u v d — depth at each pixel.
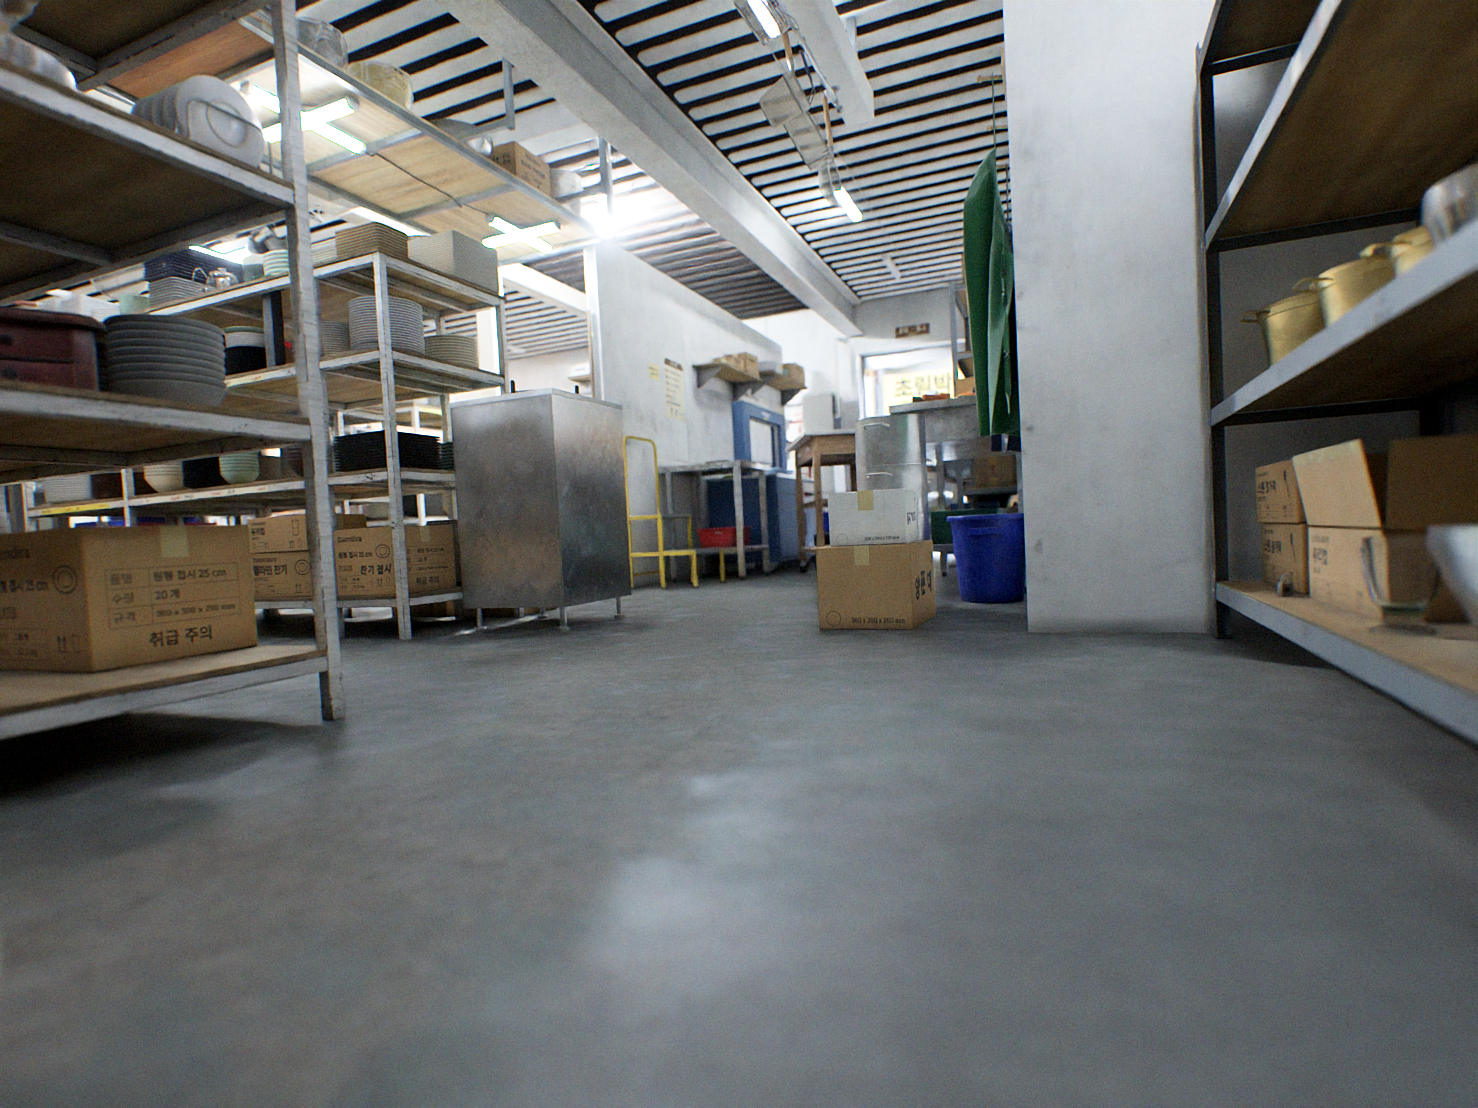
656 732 1.261
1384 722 1.094
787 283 6.475
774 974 0.554
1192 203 1.933
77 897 0.741
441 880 0.740
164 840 0.883
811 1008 0.512
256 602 3.050
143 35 1.578
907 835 0.790
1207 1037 0.462
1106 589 2.061
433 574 2.928
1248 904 0.615
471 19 3.013
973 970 0.546
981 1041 0.470
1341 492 1.230
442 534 2.977
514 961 0.589
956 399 3.289
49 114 1.098
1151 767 0.958
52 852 0.862
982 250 2.347
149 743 1.364
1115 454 2.034
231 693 1.832
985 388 2.368
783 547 5.712
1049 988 0.520
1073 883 0.667
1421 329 1.035
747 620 2.794
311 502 1.462
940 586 3.825
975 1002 0.509
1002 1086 0.432
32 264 1.711
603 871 0.742
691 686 1.629
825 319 7.657
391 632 3.022
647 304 5.250
